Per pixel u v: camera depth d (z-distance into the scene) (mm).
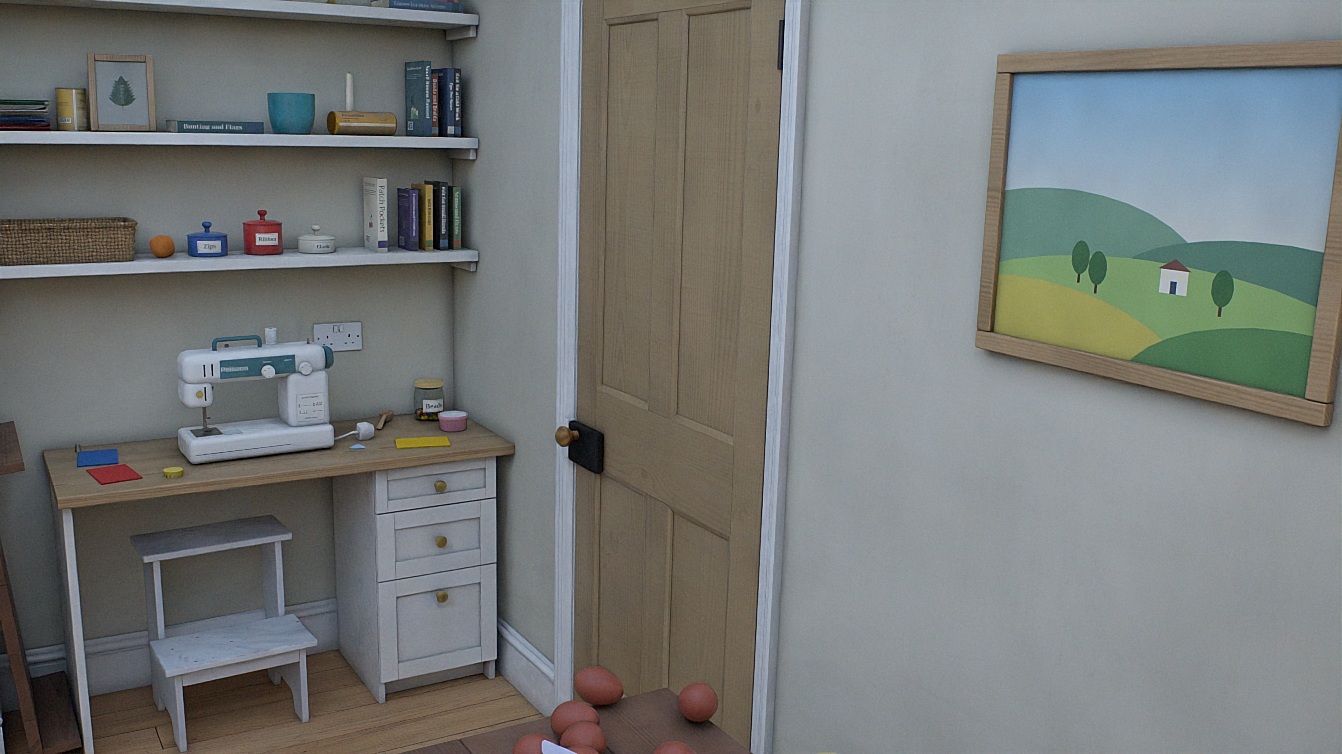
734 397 2453
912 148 1932
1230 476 1488
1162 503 1579
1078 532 1705
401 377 3700
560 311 3049
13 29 2967
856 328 2090
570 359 3042
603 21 2773
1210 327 1483
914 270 1952
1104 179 1602
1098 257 1621
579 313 2998
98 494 2841
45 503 3222
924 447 1967
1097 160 1609
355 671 3584
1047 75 1669
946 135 1864
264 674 3548
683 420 2620
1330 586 1385
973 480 1877
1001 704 1862
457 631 3468
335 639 3729
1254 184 1415
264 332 3451
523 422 3350
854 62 2034
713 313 2494
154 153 3202
